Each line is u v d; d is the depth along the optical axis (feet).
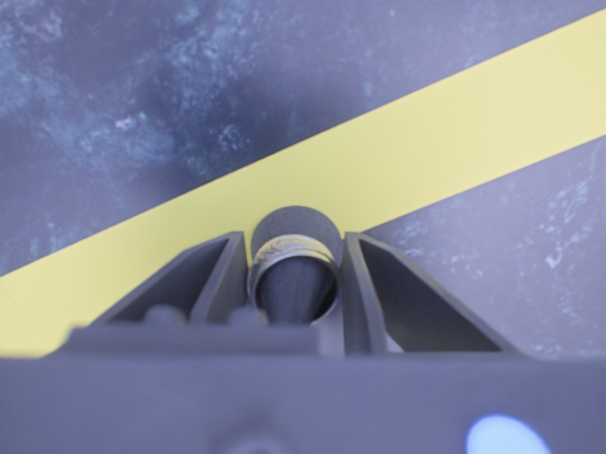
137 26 0.340
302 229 0.355
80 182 0.389
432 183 0.381
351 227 0.398
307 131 0.368
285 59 0.347
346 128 0.365
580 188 0.380
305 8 0.333
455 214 0.392
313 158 0.376
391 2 0.330
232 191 0.388
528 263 0.408
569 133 0.362
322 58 0.346
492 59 0.342
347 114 0.362
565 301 0.422
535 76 0.346
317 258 0.318
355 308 0.252
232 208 0.394
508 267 0.410
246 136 0.371
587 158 0.370
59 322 0.445
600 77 0.345
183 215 0.398
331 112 0.361
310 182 0.384
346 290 0.306
